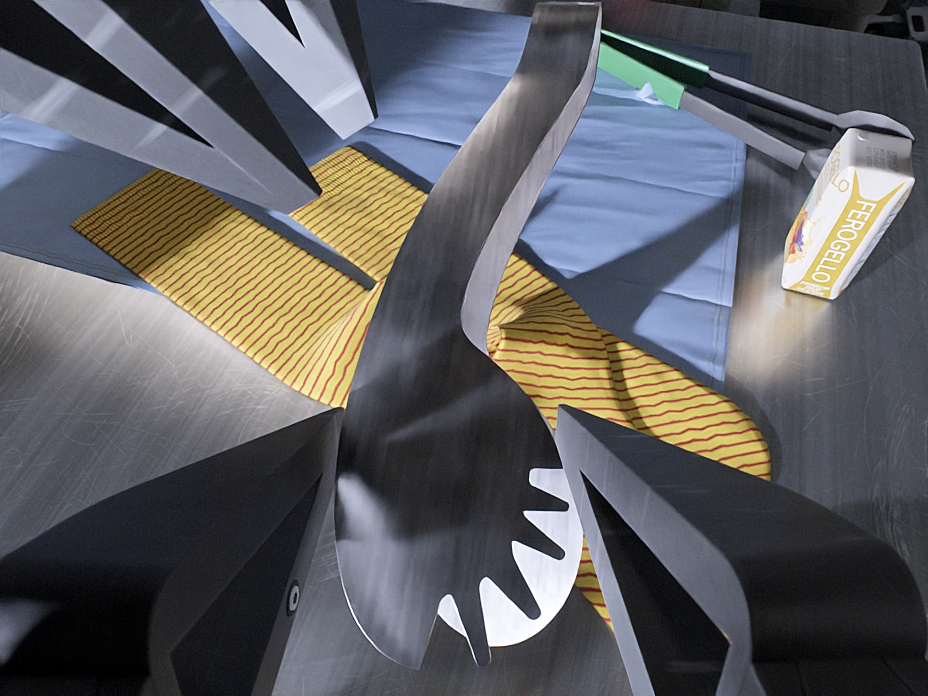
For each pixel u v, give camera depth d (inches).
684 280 17.28
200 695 3.75
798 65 23.25
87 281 17.33
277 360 15.73
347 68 4.80
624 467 4.06
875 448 14.43
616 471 4.22
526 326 14.51
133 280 17.31
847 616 2.69
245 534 3.55
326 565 12.95
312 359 15.54
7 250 17.96
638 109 21.69
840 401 15.13
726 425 14.64
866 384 15.41
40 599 2.64
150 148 4.00
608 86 22.46
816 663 2.69
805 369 15.66
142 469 14.16
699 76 21.97
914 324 16.45
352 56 4.73
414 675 11.79
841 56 23.59
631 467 3.99
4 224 18.56
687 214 18.75
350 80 4.86
